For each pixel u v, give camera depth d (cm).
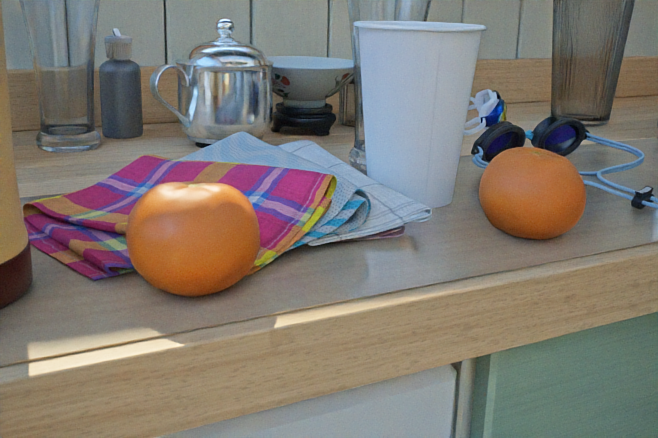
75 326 34.2
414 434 43.8
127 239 37.1
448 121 52.5
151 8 83.2
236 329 34.7
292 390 36.4
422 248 46.0
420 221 48.4
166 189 36.8
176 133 80.0
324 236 45.5
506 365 46.1
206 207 35.9
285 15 90.9
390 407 42.4
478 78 105.0
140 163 53.0
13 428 30.3
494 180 47.4
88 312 35.7
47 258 42.5
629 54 120.2
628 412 53.2
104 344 32.6
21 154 68.2
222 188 37.3
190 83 69.9
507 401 46.9
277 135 80.6
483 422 46.9
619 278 46.0
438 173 53.7
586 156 74.0
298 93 78.7
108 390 31.8
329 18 94.1
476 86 105.2
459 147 54.6
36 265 41.4
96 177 61.0
